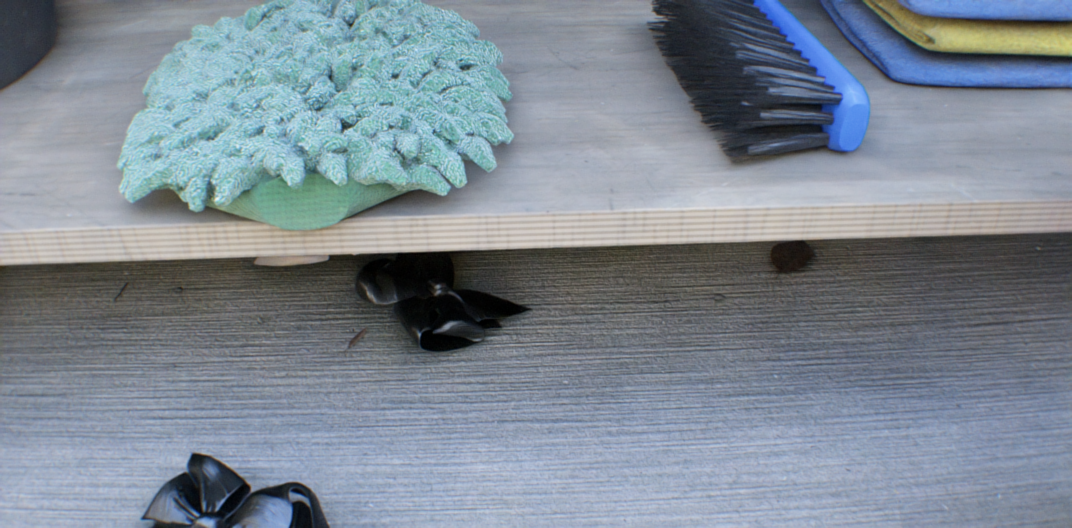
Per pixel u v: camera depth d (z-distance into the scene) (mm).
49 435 552
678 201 444
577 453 543
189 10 670
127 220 436
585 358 611
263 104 438
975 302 652
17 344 623
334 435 556
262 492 481
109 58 601
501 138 461
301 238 439
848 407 569
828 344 618
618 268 691
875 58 571
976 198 444
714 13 532
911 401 572
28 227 433
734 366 602
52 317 648
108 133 511
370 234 439
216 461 501
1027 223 450
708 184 456
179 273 692
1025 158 477
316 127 425
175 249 439
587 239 445
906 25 549
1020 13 514
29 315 650
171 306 659
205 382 594
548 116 517
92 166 480
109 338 629
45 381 593
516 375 598
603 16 641
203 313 652
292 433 557
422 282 651
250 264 700
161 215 439
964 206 443
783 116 457
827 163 473
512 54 588
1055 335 620
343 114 430
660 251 709
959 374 591
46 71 588
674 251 708
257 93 458
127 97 549
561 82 553
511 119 514
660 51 590
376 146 417
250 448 546
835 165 471
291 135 425
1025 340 616
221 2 681
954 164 472
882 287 668
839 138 469
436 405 576
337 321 644
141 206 446
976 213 446
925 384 584
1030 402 567
